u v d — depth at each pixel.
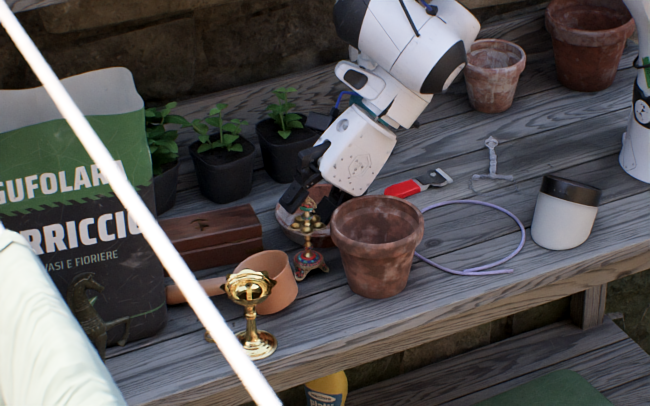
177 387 2.140
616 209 2.479
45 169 2.026
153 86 2.560
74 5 2.431
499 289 2.319
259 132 2.550
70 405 0.497
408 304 2.286
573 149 2.621
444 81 2.148
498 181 2.545
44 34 2.440
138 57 2.521
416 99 2.235
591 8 2.805
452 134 2.661
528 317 3.235
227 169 2.453
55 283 2.119
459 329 2.378
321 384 2.889
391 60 2.142
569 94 2.766
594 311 3.221
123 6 2.471
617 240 2.411
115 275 2.144
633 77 2.813
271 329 2.240
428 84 2.142
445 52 2.126
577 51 2.716
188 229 2.334
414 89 2.163
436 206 2.485
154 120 2.452
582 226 2.387
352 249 2.230
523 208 2.482
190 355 2.195
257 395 0.343
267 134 2.515
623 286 3.327
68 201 2.061
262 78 2.665
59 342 0.514
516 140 2.645
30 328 0.527
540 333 3.225
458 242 2.409
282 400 3.038
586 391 3.036
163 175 2.427
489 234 2.426
